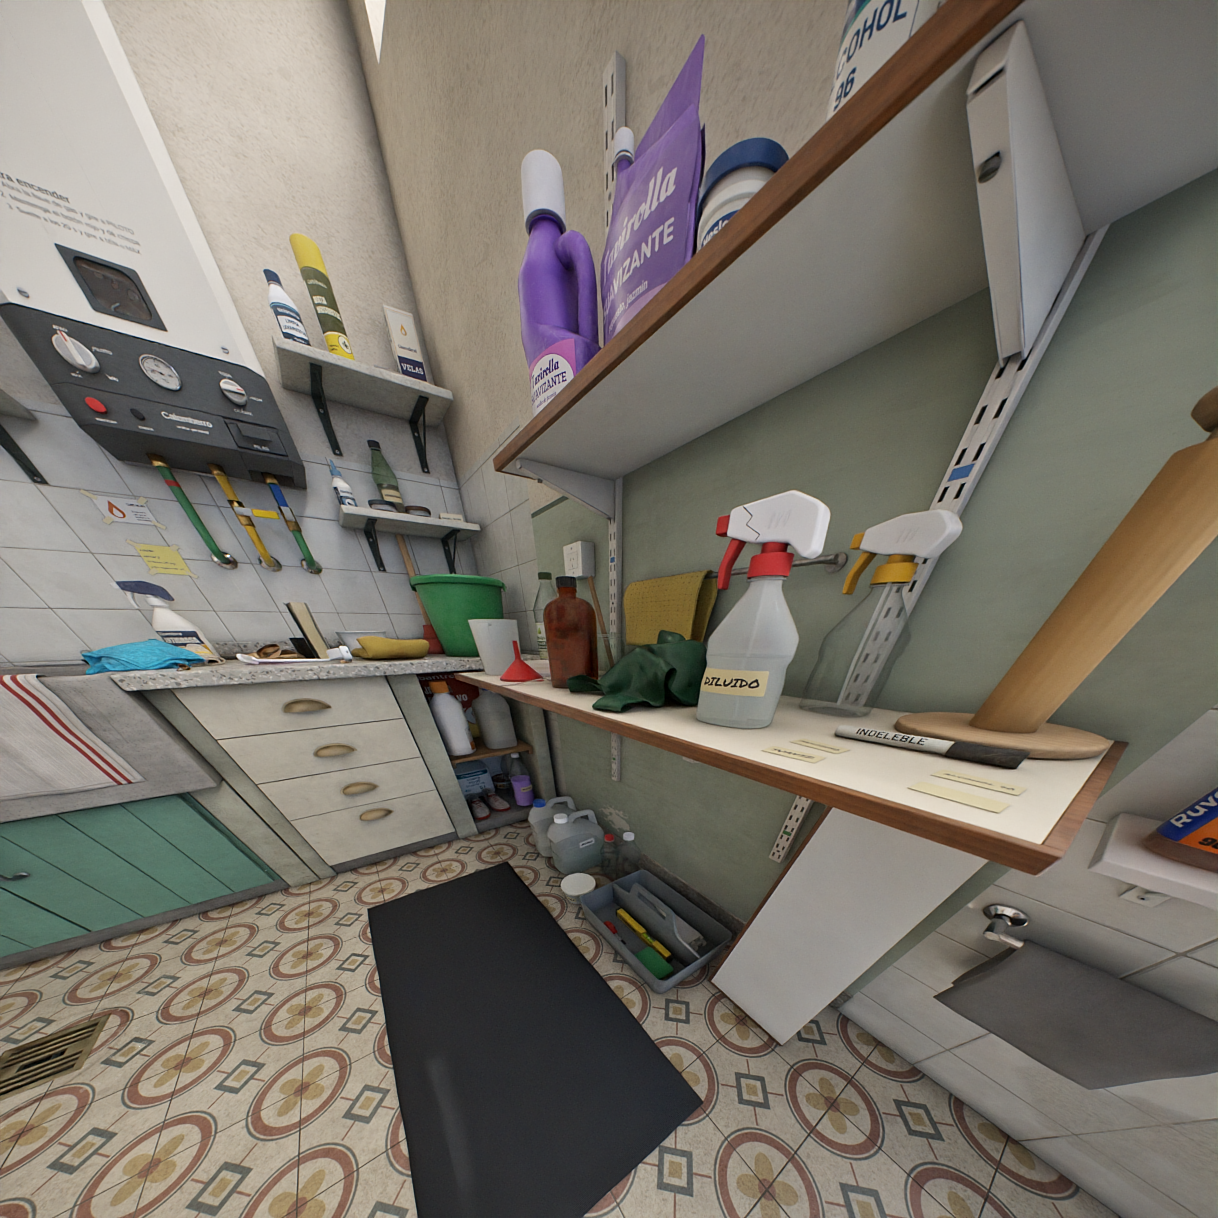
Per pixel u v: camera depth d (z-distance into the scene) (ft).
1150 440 0.868
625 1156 1.860
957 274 0.888
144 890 3.067
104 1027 2.498
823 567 1.505
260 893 3.723
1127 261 0.805
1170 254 0.769
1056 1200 1.713
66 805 2.445
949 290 0.930
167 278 2.065
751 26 1.071
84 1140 1.941
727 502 1.698
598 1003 2.624
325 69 2.291
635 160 1.172
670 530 2.000
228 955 3.050
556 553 2.907
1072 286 0.847
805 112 1.060
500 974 2.852
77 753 2.333
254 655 3.192
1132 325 0.829
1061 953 1.423
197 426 2.379
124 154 1.838
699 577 1.792
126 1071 2.246
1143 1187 1.542
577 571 2.615
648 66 1.282
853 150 0.656
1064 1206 1.695
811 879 1.985
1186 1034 1.075
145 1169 1.834
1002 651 1.205
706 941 3.139
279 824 3.421
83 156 1.793
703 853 3.061
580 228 1.698
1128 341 0.840
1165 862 0.899
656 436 1.620
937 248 0.827
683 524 1.923
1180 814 0.898
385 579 3.859
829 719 1.343
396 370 3.115
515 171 1.830
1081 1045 1.267
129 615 3.076
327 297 2.570
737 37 1.100
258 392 2.431
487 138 1.874
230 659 3.479
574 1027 2.467
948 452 1.117
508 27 1.579
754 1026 2.474
